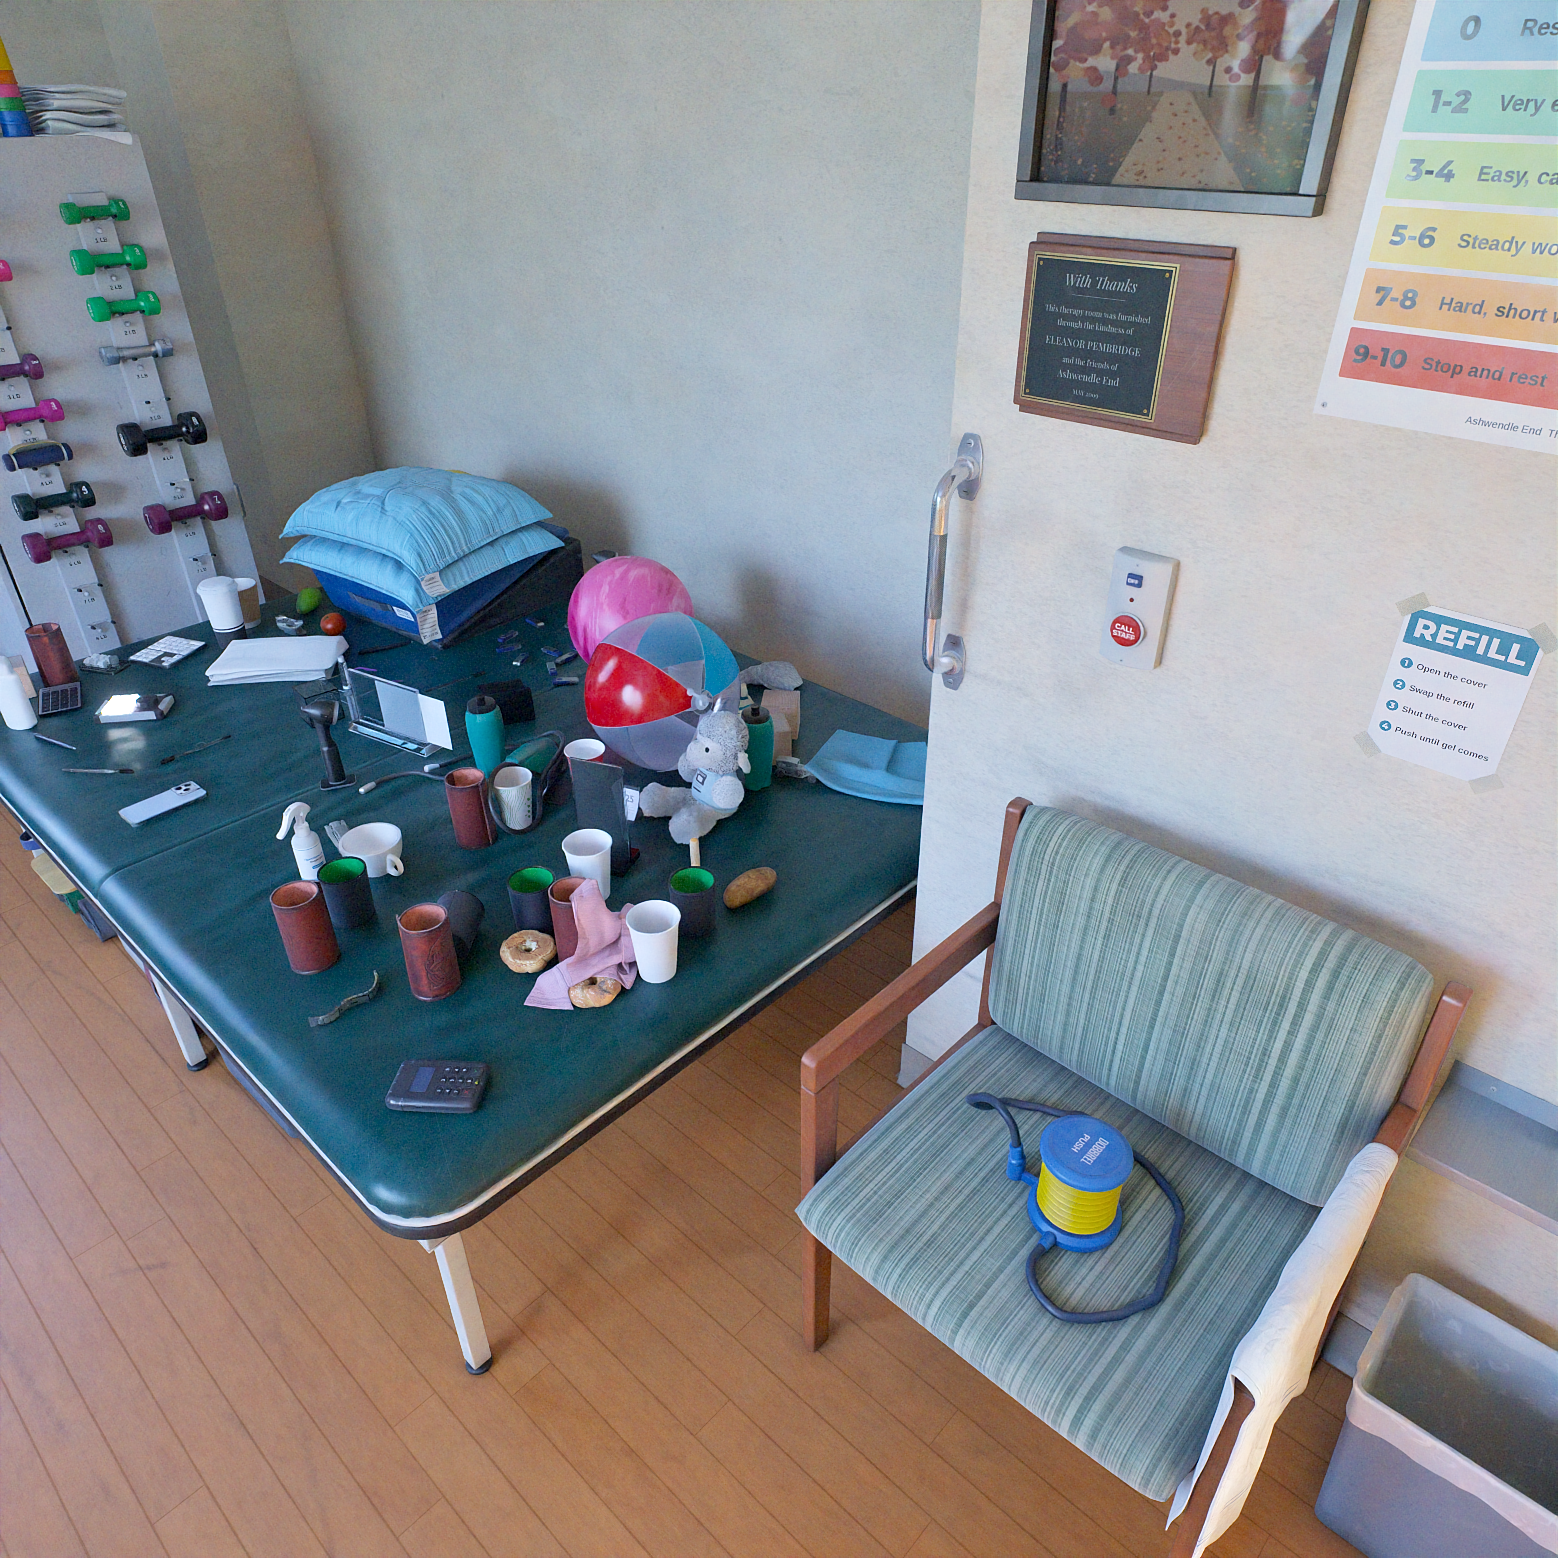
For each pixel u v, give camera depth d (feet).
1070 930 5.076
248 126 11.573
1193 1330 4.357
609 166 9.186
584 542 11.532
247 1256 6.378
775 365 8.812
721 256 8.748
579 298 10.086
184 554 10.496
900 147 7.332
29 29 10.982
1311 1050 4.458
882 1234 4.744
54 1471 5.392
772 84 7.809
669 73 8.386
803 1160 5.087
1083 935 5.034
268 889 6.574
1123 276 4.285
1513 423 3.673
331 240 12.561
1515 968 4.383
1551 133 3.322
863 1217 4.817
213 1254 6.391
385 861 6.553
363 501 9.062
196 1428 5.560
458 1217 4.918
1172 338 4.260
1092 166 4.241
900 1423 5.556
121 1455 5.453
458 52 9.889
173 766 7.762
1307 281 3.927
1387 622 4.197
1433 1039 4.304
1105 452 4.702
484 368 11.522
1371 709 4.367
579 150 9.348
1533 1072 4.500
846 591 9.259
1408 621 4.140
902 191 7.449
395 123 10.914
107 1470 5.394
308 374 12.925
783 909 6.373
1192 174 4.012
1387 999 4.215
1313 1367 5.782
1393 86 3.541
